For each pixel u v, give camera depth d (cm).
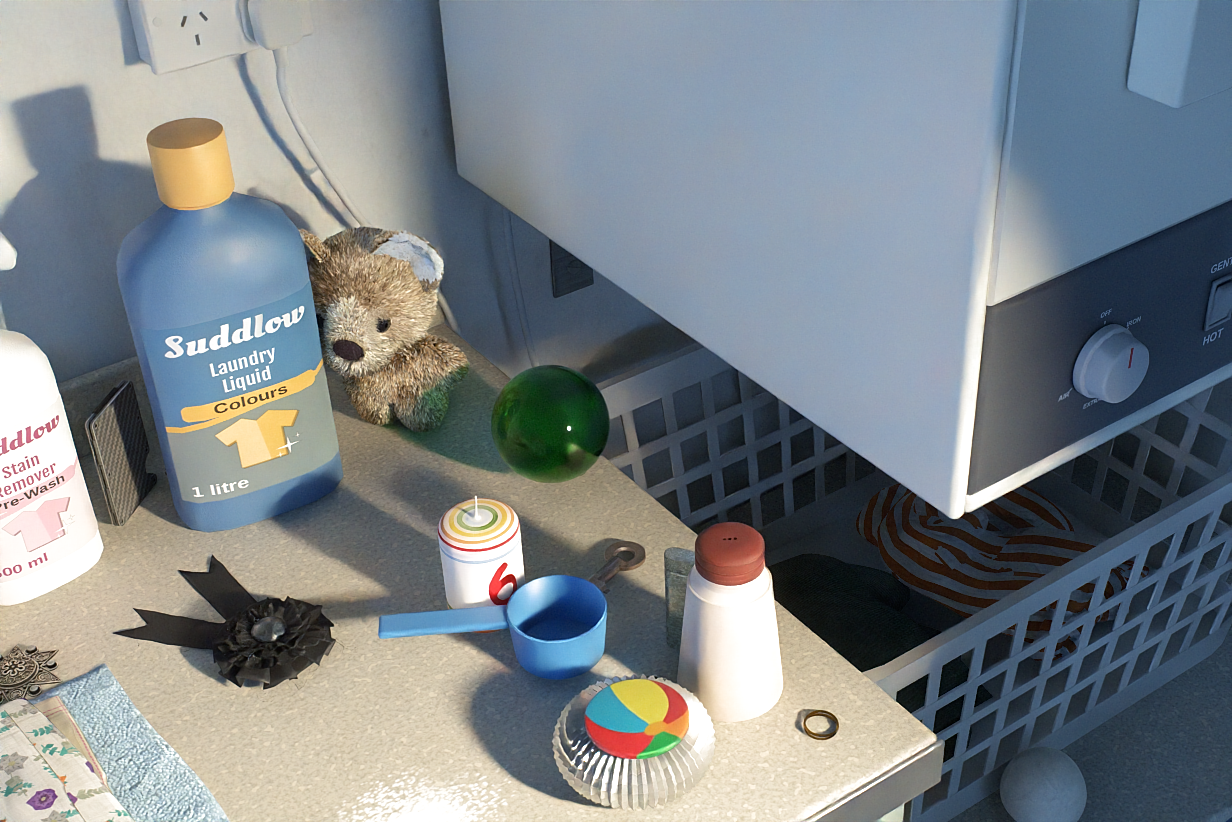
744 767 87.5
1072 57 73.2
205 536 106.5
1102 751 132.4
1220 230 87.1
